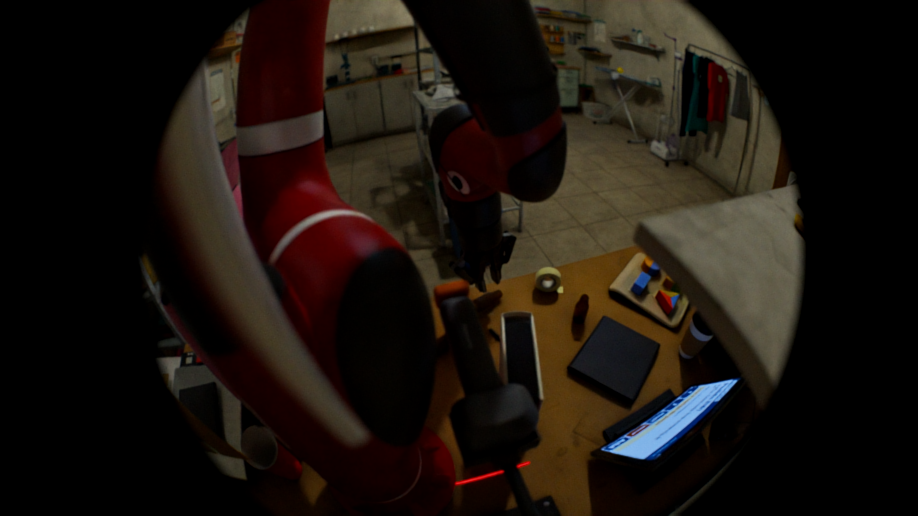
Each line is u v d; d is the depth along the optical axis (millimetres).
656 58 3100
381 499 280
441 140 396
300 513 311
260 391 148
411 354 205
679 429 314
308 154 289
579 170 2990
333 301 196
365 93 3591
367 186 2895
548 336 610
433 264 1999
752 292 136
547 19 4005
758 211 210
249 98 222
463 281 324
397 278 219
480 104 238
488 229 506
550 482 385
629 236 2143
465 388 262
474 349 280
